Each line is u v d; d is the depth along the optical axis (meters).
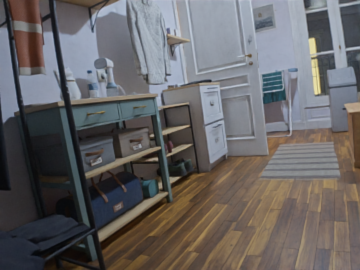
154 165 2.481
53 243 0.925
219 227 1.465
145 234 1.509
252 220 1.485
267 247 1.205
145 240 1.441
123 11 2.243
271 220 1.452
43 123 1.288
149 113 1.785
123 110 1.564
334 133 3.485
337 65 3.809
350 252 1.041
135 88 2.317
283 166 2.379
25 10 0.847
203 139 2.523
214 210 1.688
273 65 4.220
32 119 1.329
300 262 1.053
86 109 1.331
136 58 2.026
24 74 0.840
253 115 2.845
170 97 2.614
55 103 1.183
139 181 1.761
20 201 1.396
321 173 2.045
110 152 1.540
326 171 2.070
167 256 1.260
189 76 3.152
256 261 1.116
